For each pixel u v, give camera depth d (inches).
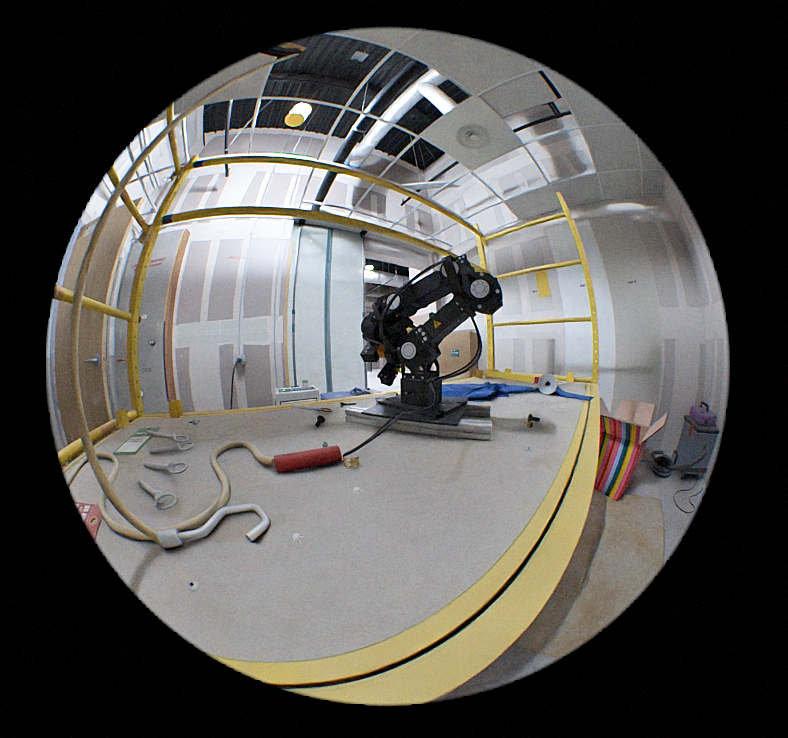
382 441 13.93
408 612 2.22
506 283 81.57
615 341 40.33
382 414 15.86
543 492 6.01
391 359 20.19
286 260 72.18
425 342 16.09
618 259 31.34
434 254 117.68
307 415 20.00
